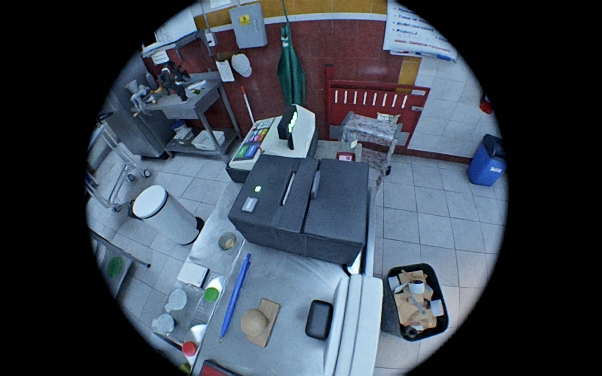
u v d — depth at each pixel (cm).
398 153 217.6
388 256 151.0
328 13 127.9
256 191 27.9
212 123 258.8
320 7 125.5
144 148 236.9
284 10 128.4
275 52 163.2
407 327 79.7
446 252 145.4
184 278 67.0
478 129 161.4
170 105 174.7
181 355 51.7
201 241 77.2
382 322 111.6
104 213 215.8
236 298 28.0
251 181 29.2
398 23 118.4
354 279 16.6
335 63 158.5
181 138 225.4
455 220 160.7
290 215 24.8
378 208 178.7
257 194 27.6
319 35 143.1
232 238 75.7
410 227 163.3
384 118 180.7
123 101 183.2
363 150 187.2
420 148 203.0
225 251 70.0
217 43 165.5
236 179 92.6
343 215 23.5
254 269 31.2
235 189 92.3
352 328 14.3
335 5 121.8
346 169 28.0
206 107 189.5
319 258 29.8
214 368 21.9
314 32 142.1
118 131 219.8
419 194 182.3
